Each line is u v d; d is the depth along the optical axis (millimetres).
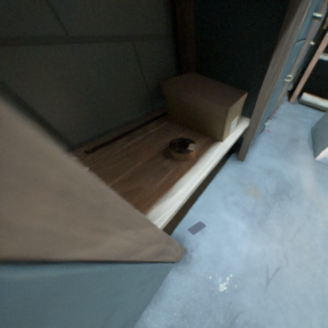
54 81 323
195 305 422
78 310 105
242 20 432
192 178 391
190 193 367
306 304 469
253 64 502
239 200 678
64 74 331
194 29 506
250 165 844
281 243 582
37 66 293
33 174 50
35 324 77
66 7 290
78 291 95
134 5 384
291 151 1007
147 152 422
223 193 687
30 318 72
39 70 297
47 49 294
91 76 375
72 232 74
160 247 219
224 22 455
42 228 61
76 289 92
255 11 406
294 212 688
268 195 726
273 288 481
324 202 761
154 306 406
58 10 283
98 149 395
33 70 291
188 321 399
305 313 454
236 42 478
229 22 449
